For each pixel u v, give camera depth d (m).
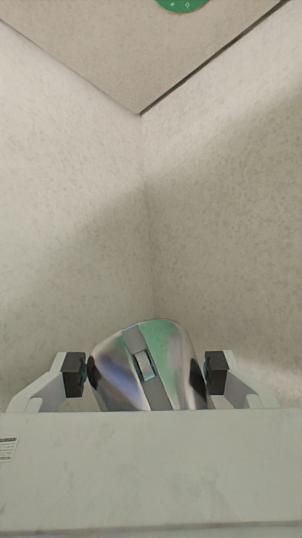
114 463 0.092
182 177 0.289
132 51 0.243
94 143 0.277
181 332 0.167
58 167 0.239
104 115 0.296
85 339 0.226
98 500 0.083
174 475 0.089
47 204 0.225
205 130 0.276
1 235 0.193
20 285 0.196
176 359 0.156
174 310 0.277
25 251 0.204
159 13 0.216
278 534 0.078
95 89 0.293
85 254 0.243
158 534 0.078
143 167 0.328
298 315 0.202
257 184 0.234
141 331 0.165
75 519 0.079
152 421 0.107
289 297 0.207
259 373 0.215
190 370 0.156
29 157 0.221
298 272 0.205
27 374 0.188
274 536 0.078
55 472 0.090
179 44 0.241
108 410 0.147
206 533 0.078
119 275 0.267
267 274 0.220
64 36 0.227
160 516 0.080
